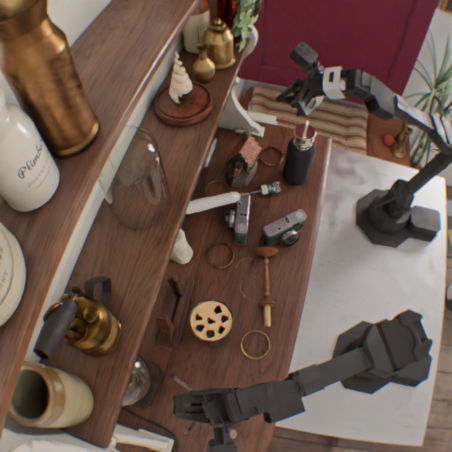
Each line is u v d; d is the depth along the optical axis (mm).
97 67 403
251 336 906
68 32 417
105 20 451
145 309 568
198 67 734
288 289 956
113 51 416
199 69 735
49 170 306
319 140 1162
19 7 237
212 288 962
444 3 1210
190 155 690
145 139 710
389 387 969
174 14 448
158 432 805
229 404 530
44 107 282
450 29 1318
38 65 245
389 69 1335
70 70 278
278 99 874
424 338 619
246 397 535
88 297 502
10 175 267
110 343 514
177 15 446
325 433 922
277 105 1919
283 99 864
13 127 249
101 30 440
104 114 368
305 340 1044
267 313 903
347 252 1159
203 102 724
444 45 1406
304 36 1331
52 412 383
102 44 424
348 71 728
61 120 302
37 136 280
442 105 1450
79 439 477
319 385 565
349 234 1185
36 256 300
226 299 949
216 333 766
